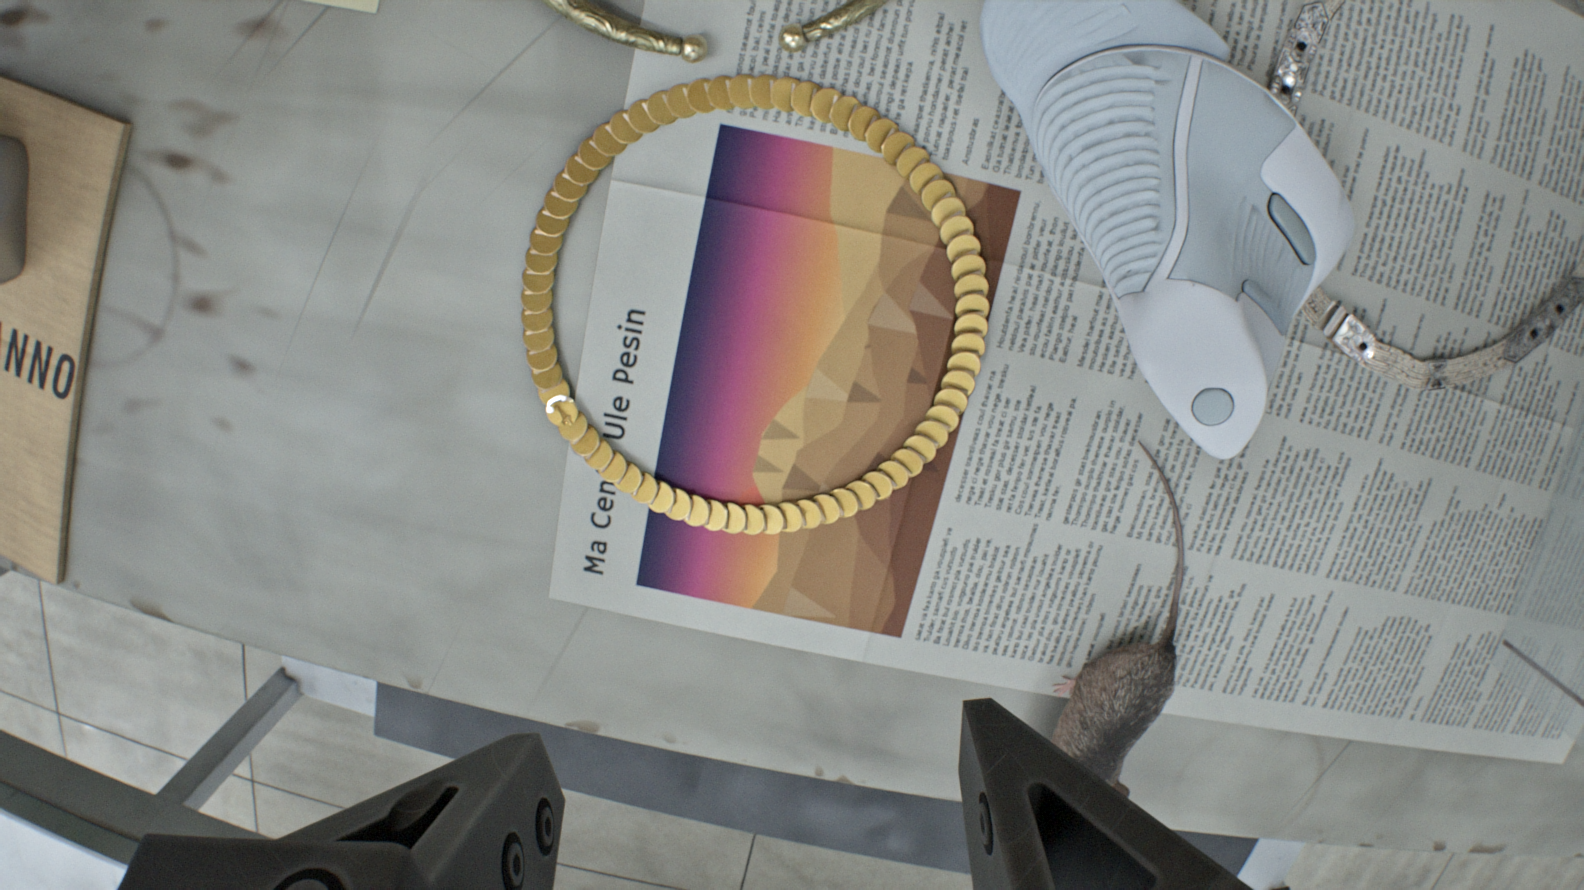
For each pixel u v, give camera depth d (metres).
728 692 0.299
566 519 0.282
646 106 0.241
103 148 0.245
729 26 0.237
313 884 0.074
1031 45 0.213
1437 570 0.280
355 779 1.283
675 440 0.273
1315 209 0.201
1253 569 0.281
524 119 0.246
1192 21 0.195
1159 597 0.284
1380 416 0.264
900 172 0.246
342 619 0.296
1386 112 0.236
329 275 0.260
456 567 0.288
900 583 0.285
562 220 0.252
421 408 0.272
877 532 0.280
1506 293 0.250
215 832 0.331
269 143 0.248
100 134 0.243
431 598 0.292
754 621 0.290
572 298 0.261
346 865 0.076
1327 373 0.261
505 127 0.247
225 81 0.243
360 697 0.981
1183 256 0.193
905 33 0.237
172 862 0.076
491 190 0.252
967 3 0.233
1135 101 0.200
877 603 0.287
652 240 0.255
